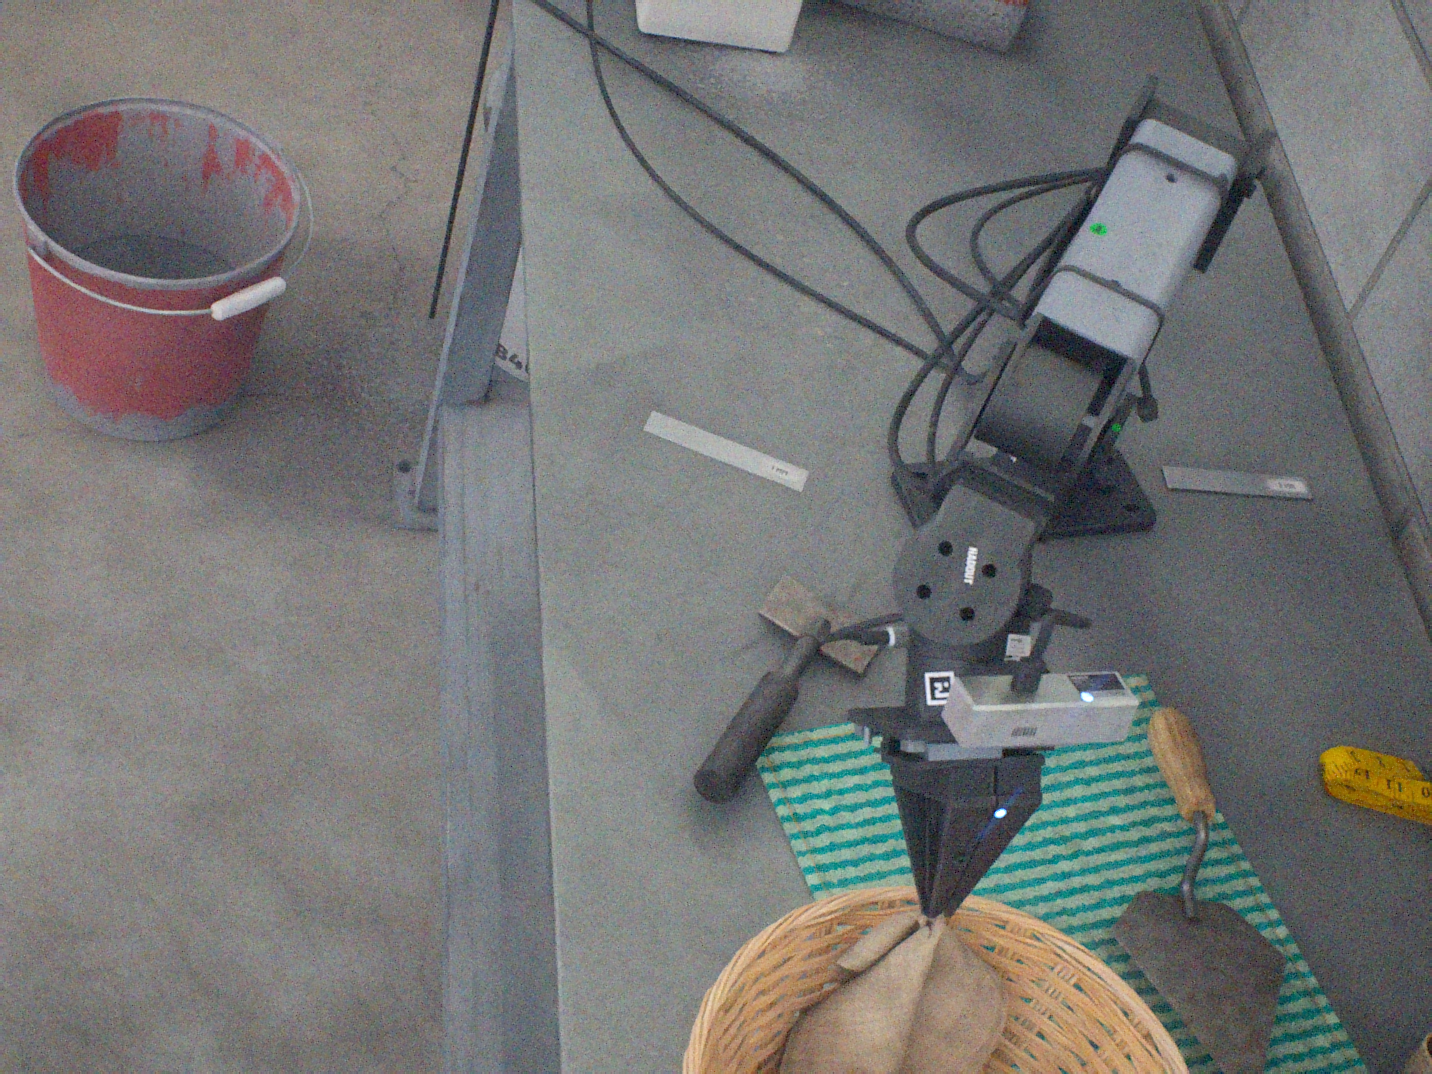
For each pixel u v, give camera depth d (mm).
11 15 3033
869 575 1601
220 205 2637
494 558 2356
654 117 1888
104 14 3079
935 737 1133
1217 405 1811
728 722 1485
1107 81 2077
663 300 1741
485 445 2459
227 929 2212
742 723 1444
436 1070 2165
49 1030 2101
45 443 2561
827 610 1557
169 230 2672
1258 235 1975
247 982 2180
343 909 2256
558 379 1658
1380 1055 1430
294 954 2211
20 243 2758
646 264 1764
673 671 1503
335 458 2647
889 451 1256
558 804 1412
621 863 1394
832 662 1540
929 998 1235
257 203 2602
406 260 2896
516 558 2363
